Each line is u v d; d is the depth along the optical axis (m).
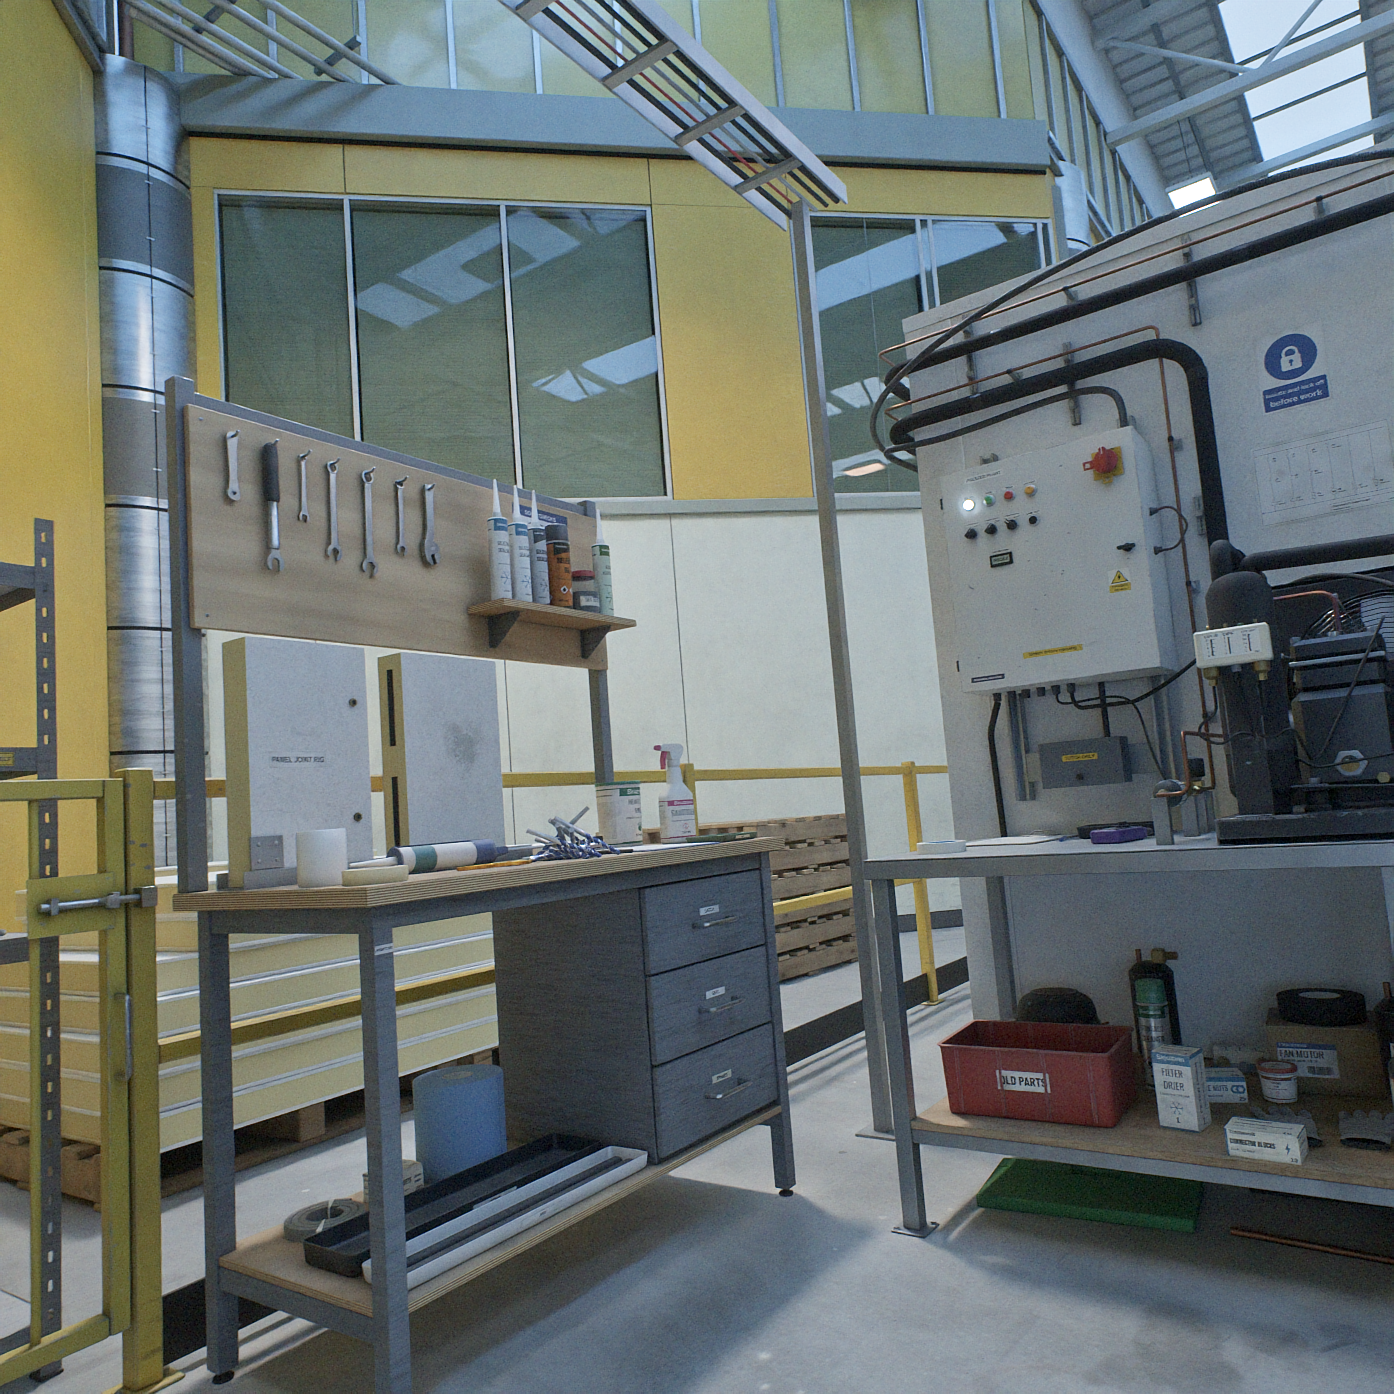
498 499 2.569
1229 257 2.596
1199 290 2.714
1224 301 2.678
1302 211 2.584
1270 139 12.645
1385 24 8.962
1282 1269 1.959
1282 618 2.363
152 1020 1.910
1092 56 10.383
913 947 6.468
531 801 6.867
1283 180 2.419
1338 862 1.804
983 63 8.167
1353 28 9.097
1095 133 10.041
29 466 5.315
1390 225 2.477
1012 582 2.704
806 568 7.401
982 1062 2.244
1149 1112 2.191
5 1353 1.689
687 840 2.512
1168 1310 1.838
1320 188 2.564
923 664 7.480
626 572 7.160
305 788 1.975
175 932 3.052
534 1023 2.368
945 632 3.081
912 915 7.255
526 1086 2.375
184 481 2.006
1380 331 2.479
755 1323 1.899
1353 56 11.303
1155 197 12.538
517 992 2.403
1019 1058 2.202
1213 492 2.592
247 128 6.947
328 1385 1.804
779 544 7.385
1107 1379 1.641
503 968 2.432
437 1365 1.840
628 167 7.481
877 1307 1.924
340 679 2.067
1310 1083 2.244
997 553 2.730
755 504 7.349
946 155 7.873
